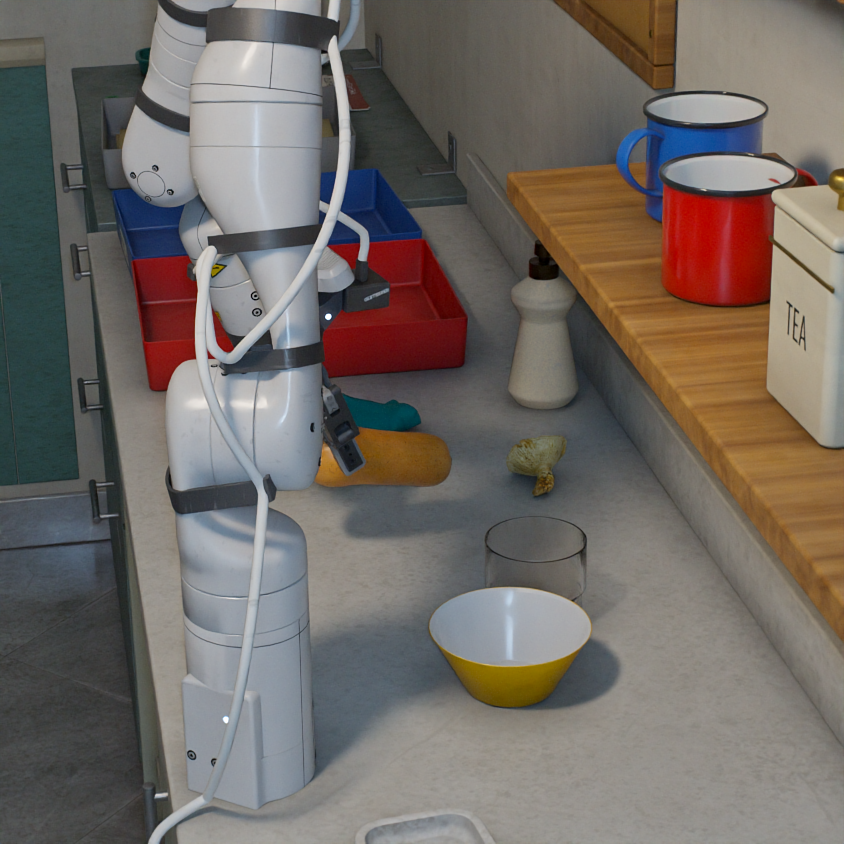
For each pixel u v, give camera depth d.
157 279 2.552
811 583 1.072
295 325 1.485
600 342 2.253
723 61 1.830
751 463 1.177
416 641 1.809
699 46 1.892
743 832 1.542
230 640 1.544
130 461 2.159
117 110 3.220
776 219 1.222
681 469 2.000
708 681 1.735
